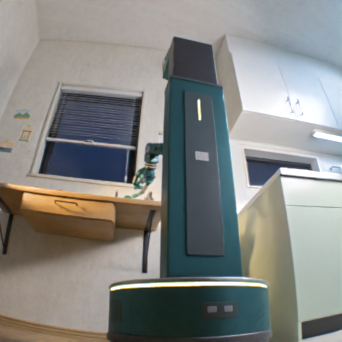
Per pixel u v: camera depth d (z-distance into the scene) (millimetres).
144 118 2255
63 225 1476
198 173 973
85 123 2291
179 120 1073
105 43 2645
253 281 757
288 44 2642
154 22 2477
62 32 2497
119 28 2517
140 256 1705
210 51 1386
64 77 2323
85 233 1576
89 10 2319
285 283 1221
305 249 1240
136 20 2450
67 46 2542
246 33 2567
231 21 2459
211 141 1059
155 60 2647
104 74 2425
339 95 2453
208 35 2605
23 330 1231
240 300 704
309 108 2219
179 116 1083
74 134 2216
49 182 1820
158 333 643
